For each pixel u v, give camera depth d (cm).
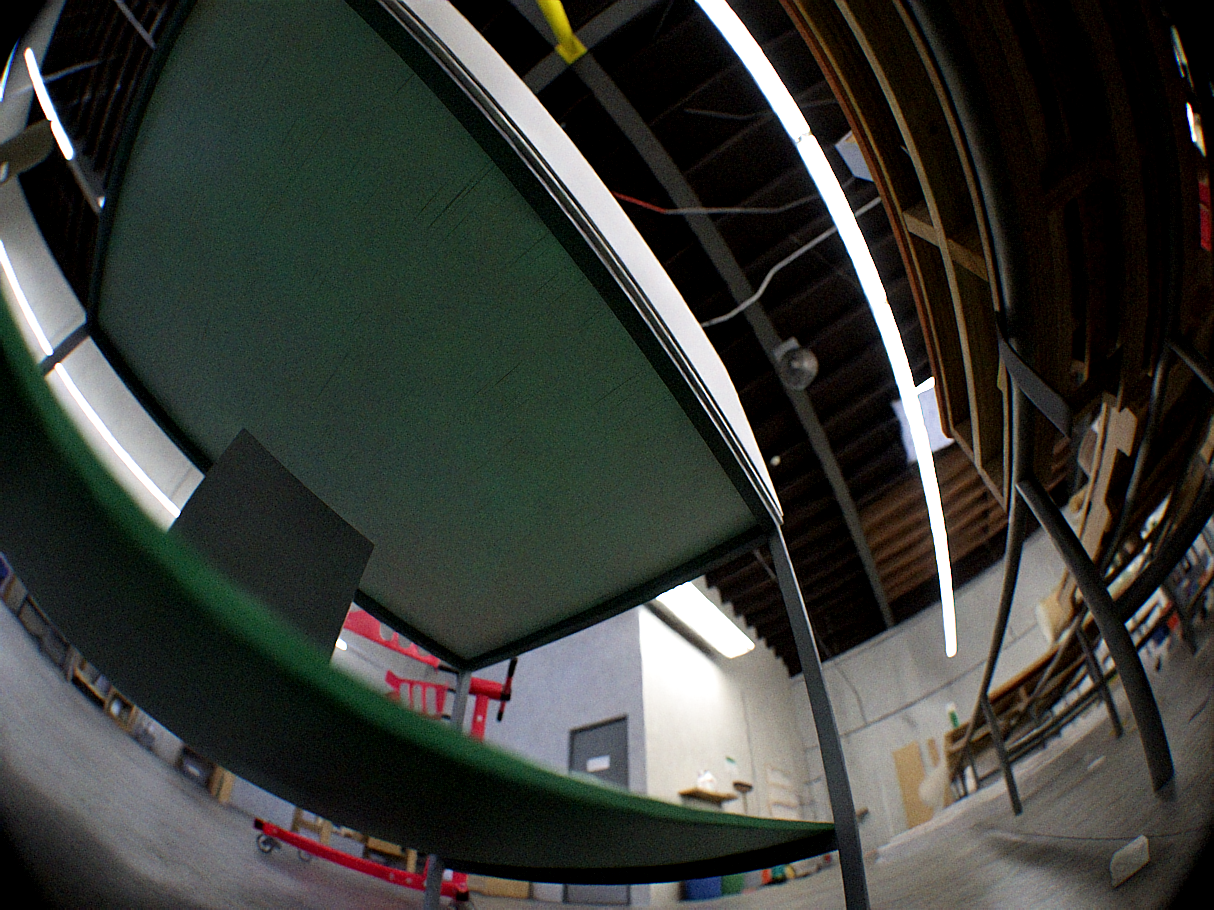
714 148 384.8
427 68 40.4
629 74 343.2
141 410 468.2
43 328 262.5
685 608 564.0
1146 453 47.1
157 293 55.5
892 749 696.2
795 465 638.1
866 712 791.9
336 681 10.8
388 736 11.9
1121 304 41.4
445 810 21.5
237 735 19.4
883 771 679.6
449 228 56.9
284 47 35.4
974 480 656.2
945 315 62.3
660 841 28.4
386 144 48.4
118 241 45.7
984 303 48.5
